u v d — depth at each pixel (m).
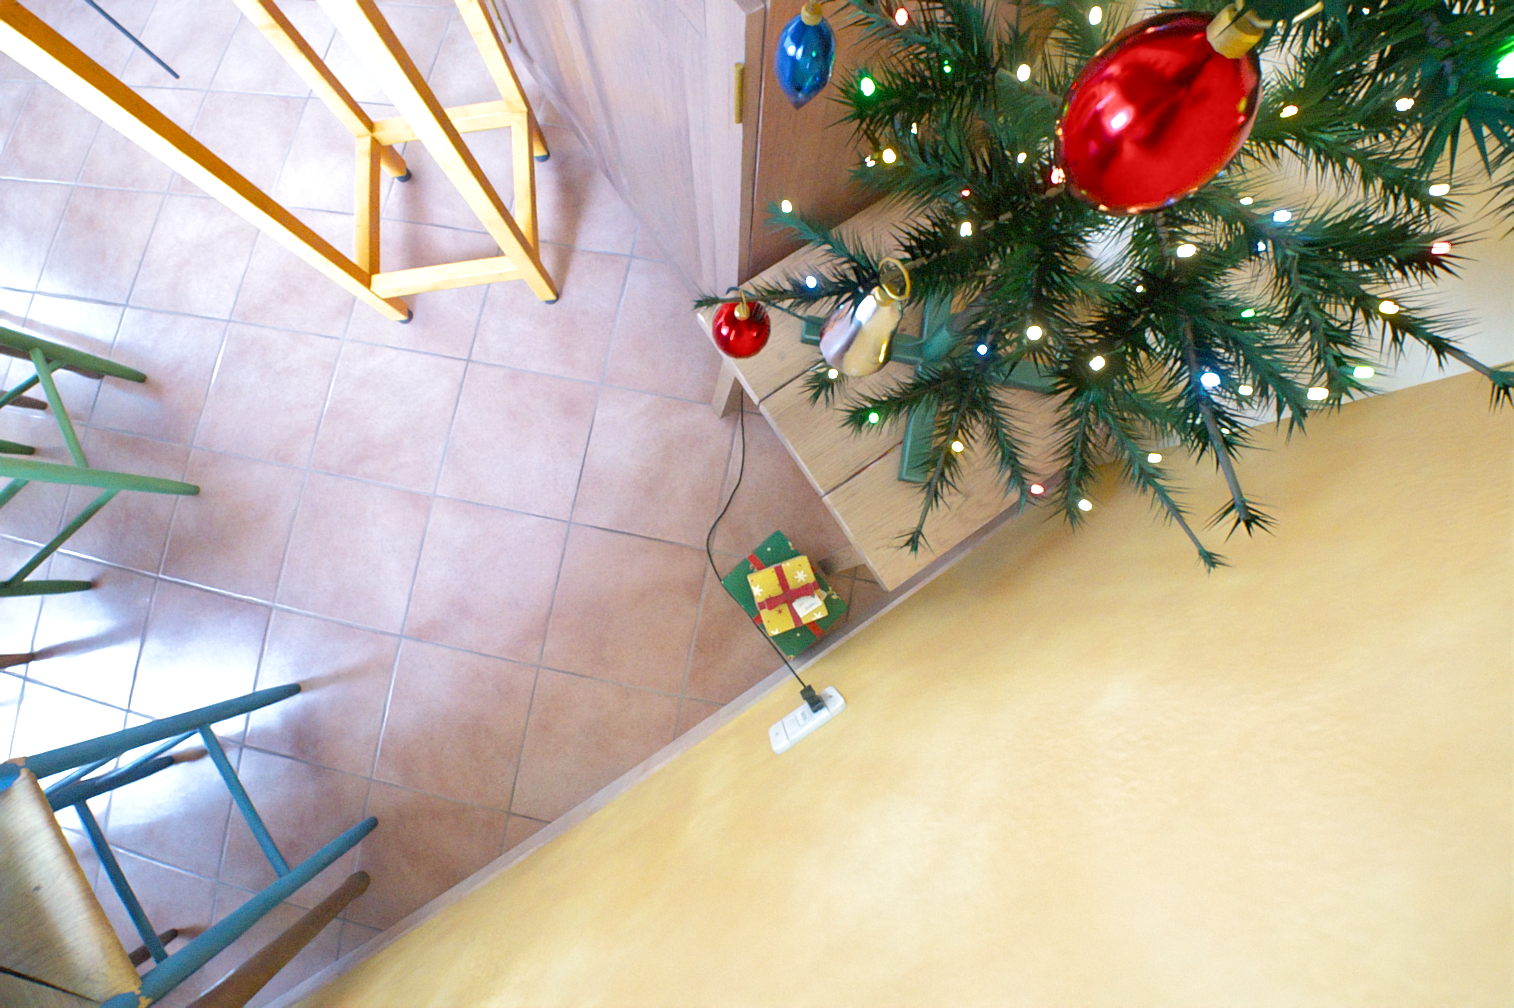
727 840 0.514
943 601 0.769
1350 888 0.167
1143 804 0.262
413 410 1.018
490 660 0.973
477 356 1.028
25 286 1.050
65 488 1.005
